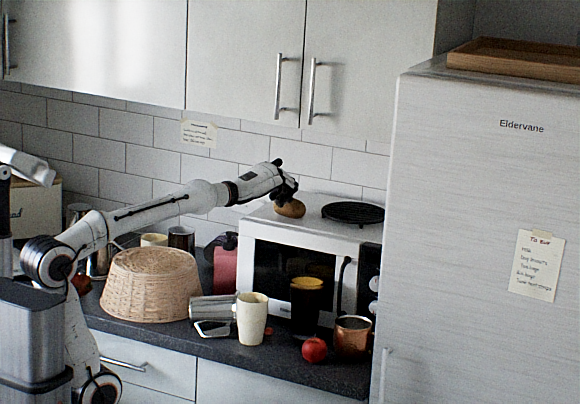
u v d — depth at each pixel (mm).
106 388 2483
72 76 2984
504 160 2189
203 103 2827
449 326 2333
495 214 2225
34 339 2193
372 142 3004
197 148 3254
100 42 2916
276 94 2679
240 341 2685
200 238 3330
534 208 2187
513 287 2247
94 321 2793
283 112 2733
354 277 2700
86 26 2923
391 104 2603
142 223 2465
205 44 2780
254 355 2624
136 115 3318
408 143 2268
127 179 3392
